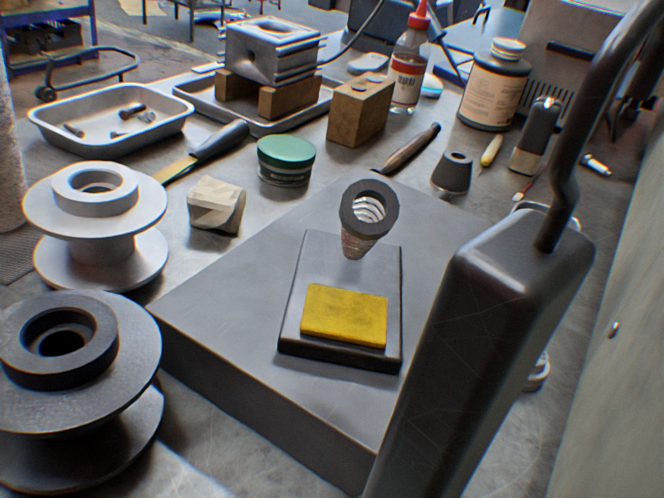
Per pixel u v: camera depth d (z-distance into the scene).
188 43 3.850
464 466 0.172
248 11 4.835
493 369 0.136
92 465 0.297
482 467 0.357
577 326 0.491
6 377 0.274
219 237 0.518
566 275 0.133
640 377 0.239
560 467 0.309
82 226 0.385
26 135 0.620
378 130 0.779
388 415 0.317
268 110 0.739
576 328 0.488
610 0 0.844
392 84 0.752
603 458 0.234
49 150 0.596
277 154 0.595
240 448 0.341
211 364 0.343
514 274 0.127
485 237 0.139
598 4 0.789
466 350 0.139
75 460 0.297
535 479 0.355
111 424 0.317
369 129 0.743
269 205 0.577
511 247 0.136
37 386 0.268
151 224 0.405
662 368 0.215
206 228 0.521
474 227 0.506
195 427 0.348
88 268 0.423
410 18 0.783
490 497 0.340
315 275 0.390
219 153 0.648
